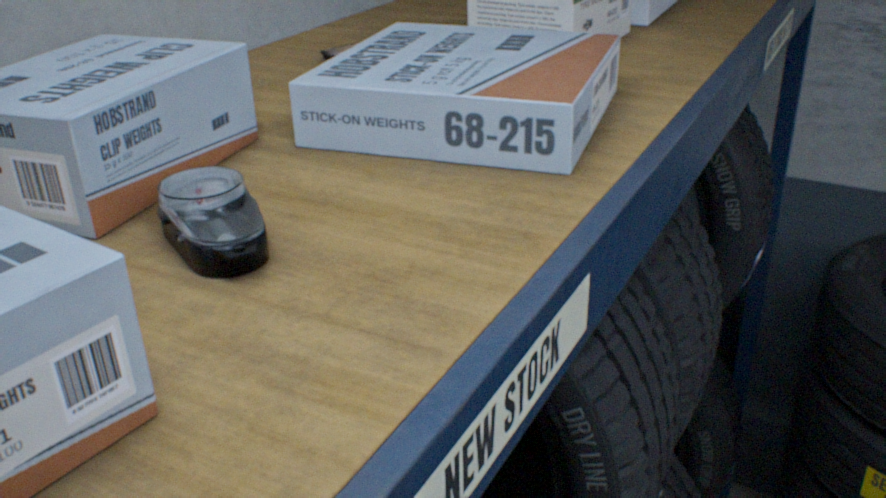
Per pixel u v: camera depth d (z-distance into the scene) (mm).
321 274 531
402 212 613
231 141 723
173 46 719
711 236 1494
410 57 782
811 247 2090
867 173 1954
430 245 563
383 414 403
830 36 1871
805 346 2208
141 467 372
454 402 410
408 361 442
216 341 464
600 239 573
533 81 700
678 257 1063
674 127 768
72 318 352
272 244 571
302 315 486
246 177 682
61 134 550
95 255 365
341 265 541
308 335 467
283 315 487
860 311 1512
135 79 624
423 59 775
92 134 564
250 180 676
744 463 2453
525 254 548
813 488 1699
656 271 1022
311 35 1146
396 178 672
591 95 719
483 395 432
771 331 2238
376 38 856
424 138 697
